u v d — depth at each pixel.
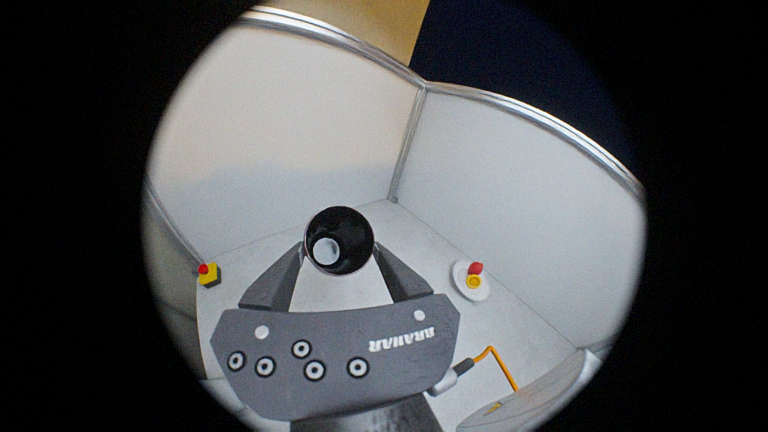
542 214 0.431
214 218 0.283
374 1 0.203
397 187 0.985
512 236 0.554
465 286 0.580
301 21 0.133
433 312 0.062
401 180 0.943
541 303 0.475
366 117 0.534
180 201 0.163
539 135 0.351
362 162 0.685
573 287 0.344
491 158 0.529
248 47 0.112
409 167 0.864
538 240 0.464
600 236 0.242
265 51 0.149
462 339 0.386
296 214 0.572
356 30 0.284
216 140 0.197
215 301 0.225
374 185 0.860
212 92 0.120
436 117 0.632
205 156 0.190
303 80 0.281
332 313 0.053
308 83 0.298
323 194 0.628
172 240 0.147
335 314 0.052
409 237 0.769
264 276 0.066
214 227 0.293
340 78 0.351
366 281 0.505
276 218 0.501
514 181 0.488
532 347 0.342
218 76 0.107
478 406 0.188
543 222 0.434
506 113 0.409
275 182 0.423
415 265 0.626
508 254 0.586
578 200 0.302
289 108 0.312
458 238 0.776
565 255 0.374
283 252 0.480
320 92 0.344
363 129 0.566
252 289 0.053
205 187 0.224
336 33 0.211
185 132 0.112
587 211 0.279
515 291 0.585
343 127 0.495
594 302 0.248
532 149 0.391
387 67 0.416
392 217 0.874
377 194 0.936
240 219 0.372
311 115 0.379
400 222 0.855
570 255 0.356
